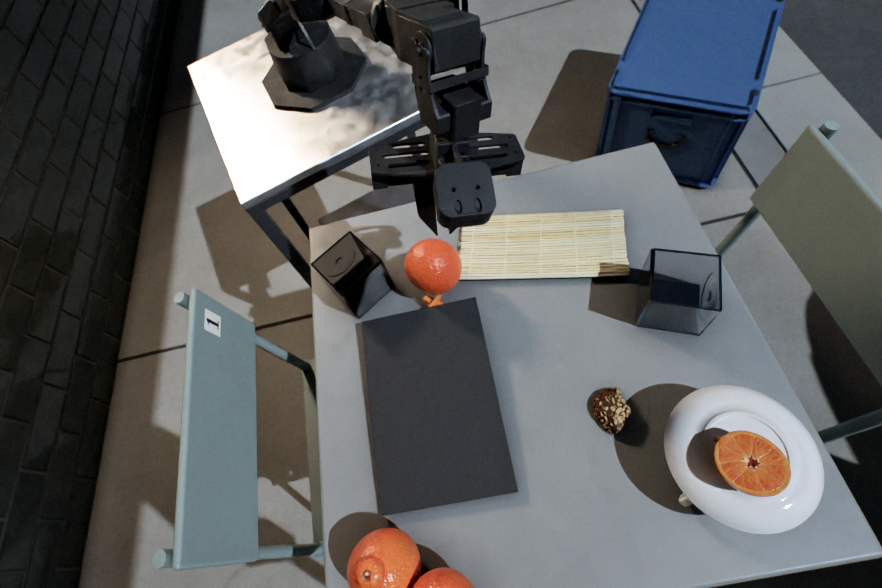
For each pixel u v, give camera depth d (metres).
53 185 1.547
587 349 0.621
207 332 0.687
